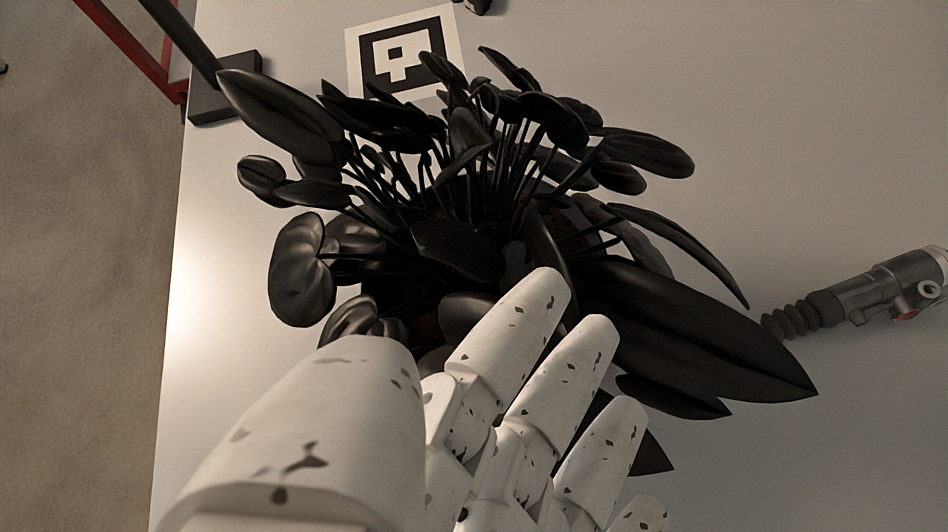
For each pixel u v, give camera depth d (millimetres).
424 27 465
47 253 1365
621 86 409
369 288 280
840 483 289
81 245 1356
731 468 300
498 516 95
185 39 411
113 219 1371
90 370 1215
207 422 360
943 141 352
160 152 1433
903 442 291
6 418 1203
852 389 305
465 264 180
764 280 336
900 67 377
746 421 308
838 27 398
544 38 439
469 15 462
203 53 428
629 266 185
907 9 394
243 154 444
